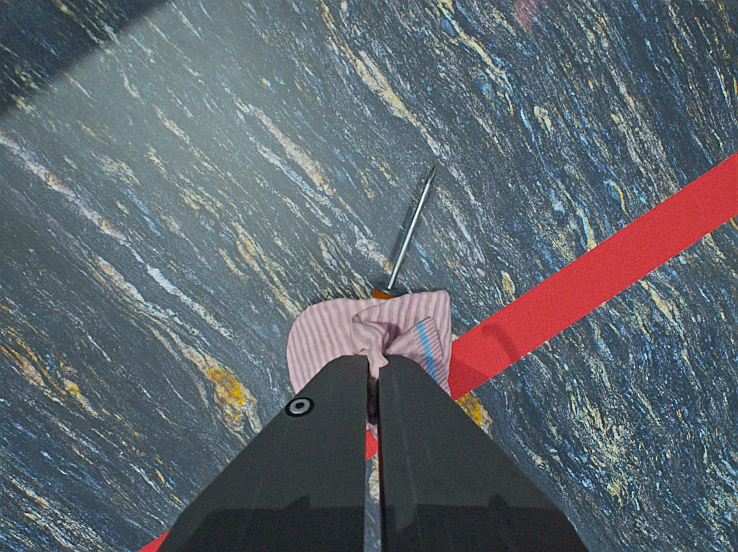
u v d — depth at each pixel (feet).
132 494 0.547
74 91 0.438
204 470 0.553
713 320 0.608
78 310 0.487
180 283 0.495
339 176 0.493
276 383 0.539
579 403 0.609
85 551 0.556
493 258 0.541
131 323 0.498
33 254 0.467
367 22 0.460
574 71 0.502
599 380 0.605
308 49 0.459
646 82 0.517
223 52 0.448
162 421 0.530
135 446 0.533
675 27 0.507
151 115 0.452
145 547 0.566
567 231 0.547
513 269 0.548
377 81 0.475
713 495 0.684
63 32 0.425
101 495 0.541
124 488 0.543
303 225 0.500
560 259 0.554
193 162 0.468
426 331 0.424
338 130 0.481
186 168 0.469
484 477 0.185
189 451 0.544
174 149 0.463
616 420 0.624
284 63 0.458
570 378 0.597
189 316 0.505
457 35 0.476
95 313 0.490
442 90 0.487
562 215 0.541
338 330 0.451
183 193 0.474
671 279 0.584
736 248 0.587
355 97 0.476
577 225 0.547
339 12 0.455
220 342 0.518
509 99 0.499
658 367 0.613
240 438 0.550
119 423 0.523
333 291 0.523
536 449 0.617
